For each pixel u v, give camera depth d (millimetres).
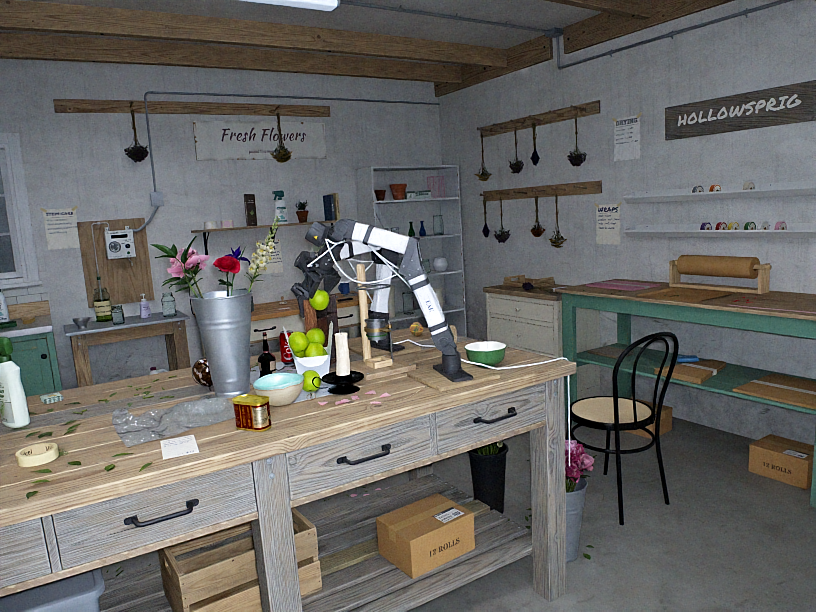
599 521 2703
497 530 2357
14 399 1702
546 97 4496
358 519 2514
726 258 3334
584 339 4292
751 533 2501
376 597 2003
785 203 3144
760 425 3425
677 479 3048
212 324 1838
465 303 5731
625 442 3569
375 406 1730
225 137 4638
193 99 4495
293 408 1758
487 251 5346
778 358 3288
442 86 5507
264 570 1565
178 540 1429
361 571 2138
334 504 3037
